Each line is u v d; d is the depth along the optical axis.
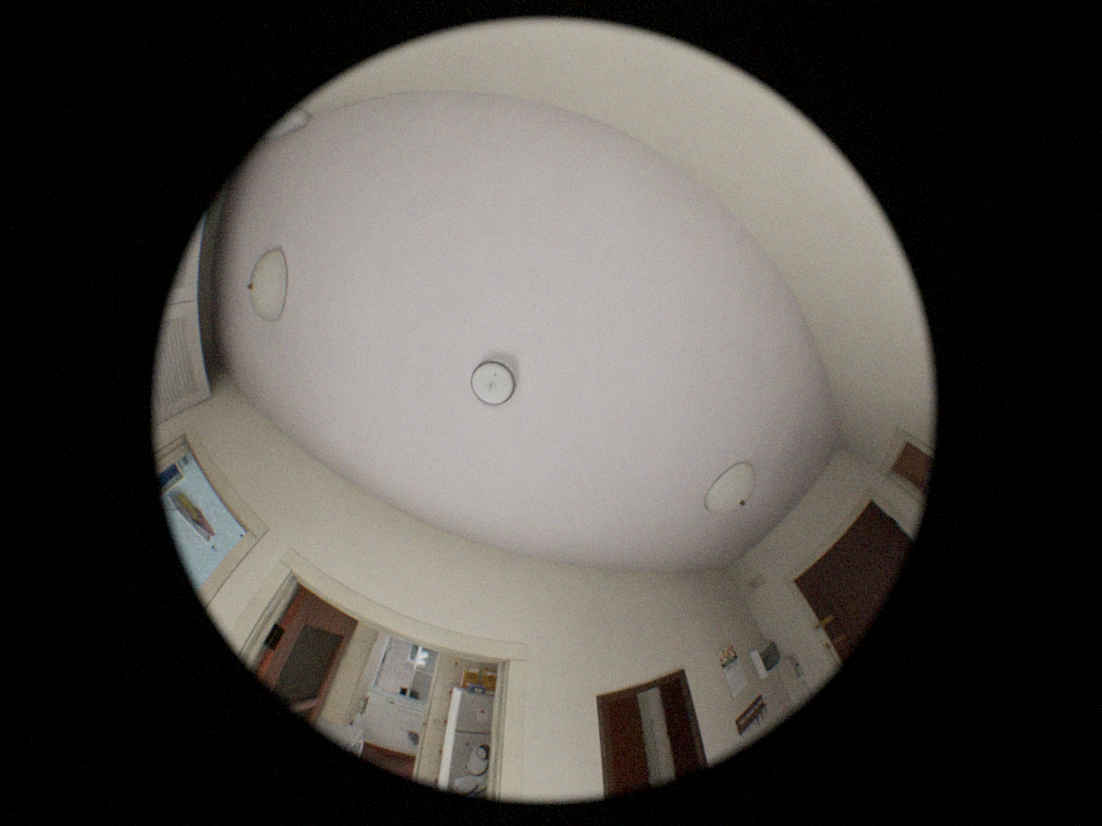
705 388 0.496
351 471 0.650
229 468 0.262
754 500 0.747
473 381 0.454
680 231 0.331
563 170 0.284
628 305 0.418
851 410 0.384
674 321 0.427
